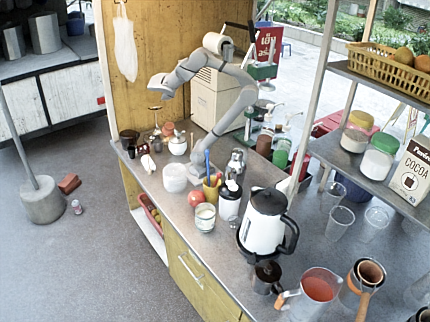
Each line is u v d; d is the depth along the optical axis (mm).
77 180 2325
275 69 1273
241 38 1622
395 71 618
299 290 652
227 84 1372
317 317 661
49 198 1891
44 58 2485
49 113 2444
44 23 2466
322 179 1148
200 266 949
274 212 781
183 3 1277
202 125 1569
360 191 1078
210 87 1379
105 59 1183
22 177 2382
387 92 585
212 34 1324
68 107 2545
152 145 1431
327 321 706
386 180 743
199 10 1352
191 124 1626
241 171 1037
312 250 925
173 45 1374
